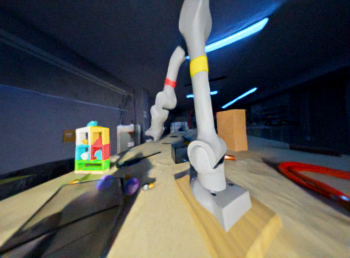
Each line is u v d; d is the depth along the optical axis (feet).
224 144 0.713
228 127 1.831
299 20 4.317
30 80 3.964
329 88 9.328
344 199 0.736
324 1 3.998
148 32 3.813
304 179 0.907
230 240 0.446
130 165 1.240
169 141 2.886
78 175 1.148
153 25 3.602
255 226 0.504
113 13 3.406
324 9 4.230
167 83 0.970
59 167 3.495
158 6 3.181
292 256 0.488
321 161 1.477
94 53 4.934
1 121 3.648
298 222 0.614
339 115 9.197
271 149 1.886
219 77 7.307
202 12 0.655
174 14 3.344
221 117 1.985
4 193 2.895
